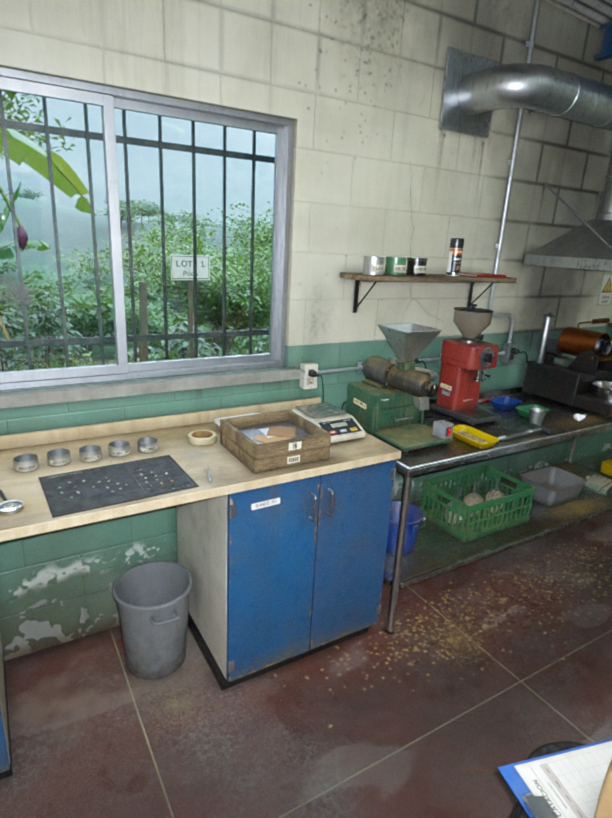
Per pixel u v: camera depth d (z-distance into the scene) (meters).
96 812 1.575
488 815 1.624
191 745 1.796
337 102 2.137
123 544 2.219
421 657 2.233
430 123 2.392
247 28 1.885
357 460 1.923
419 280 2.358
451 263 2.551
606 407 2.792
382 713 1.957
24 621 2.096
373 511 2.072
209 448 1.956
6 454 1.815
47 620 2.145
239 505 1.739
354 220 2.336
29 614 2.099
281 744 1.817
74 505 1.499
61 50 1.632
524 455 3.516
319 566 2.008
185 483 1.666
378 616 2.276
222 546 1.821
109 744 1.785
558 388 3.018
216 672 2.049
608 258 2.564
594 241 2.705
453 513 2.665
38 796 1.611
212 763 1.739
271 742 1.822
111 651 2.178
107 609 2.269
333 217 2.279
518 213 2.839
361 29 2.100
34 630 2.128
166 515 2.283
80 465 1.760
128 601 2.130
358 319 2.502
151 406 2.108
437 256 2.638
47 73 1.635
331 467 1.869
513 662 2.232
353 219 2.332
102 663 2.116
